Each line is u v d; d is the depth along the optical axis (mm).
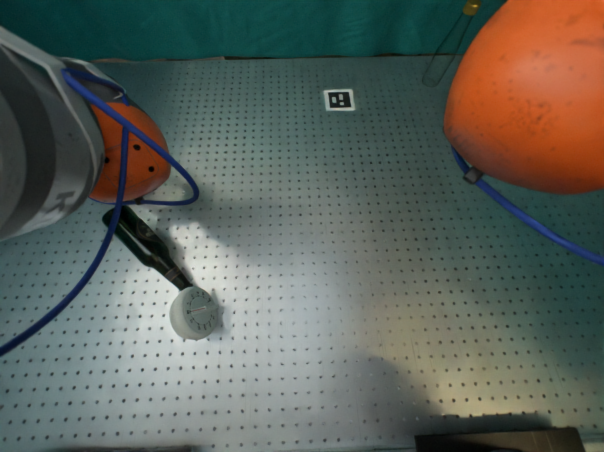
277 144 684
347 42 787
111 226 253
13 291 529
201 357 483
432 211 607
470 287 537
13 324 504
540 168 129
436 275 547
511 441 407
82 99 173
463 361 483
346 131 703
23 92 124
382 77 788
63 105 153
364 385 467
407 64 812
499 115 126
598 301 528
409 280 543
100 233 581
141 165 280
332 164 659
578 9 106
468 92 136
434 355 487
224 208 608
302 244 573
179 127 705
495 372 476
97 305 519
